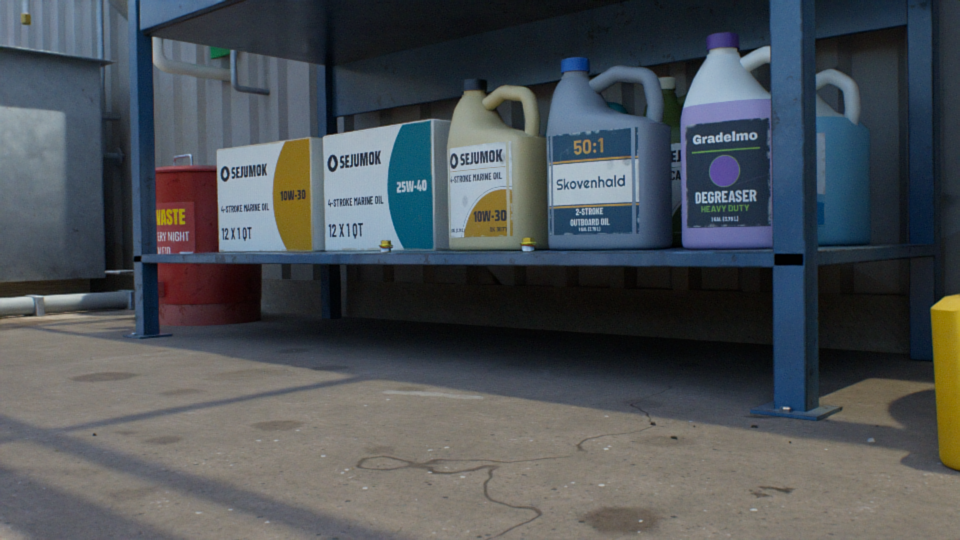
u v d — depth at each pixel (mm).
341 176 1845
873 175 1586
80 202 3051
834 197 1328
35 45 3903
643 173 1291
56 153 2989
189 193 2285
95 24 3501
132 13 2016
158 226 2324
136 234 2031
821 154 1329
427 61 2183
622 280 1914
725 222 1175
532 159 1455
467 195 1510
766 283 1712
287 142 1943
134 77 2017
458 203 1528
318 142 1912
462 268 2221
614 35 1828
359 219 1806
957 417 763
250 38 2073
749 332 1723
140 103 2014
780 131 1029
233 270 2335
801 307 1019
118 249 3421
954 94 1494
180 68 2745
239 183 2056
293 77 2686
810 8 1025
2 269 2861
